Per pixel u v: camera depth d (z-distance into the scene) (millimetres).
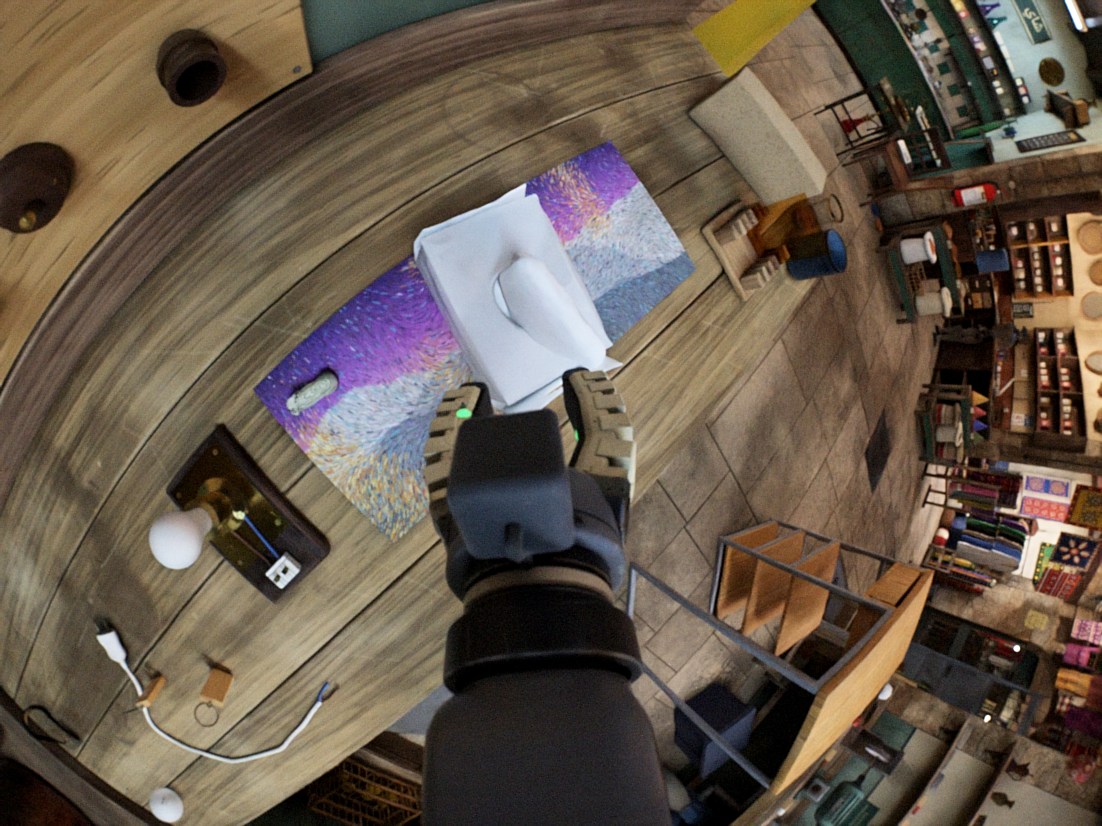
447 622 388
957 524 4354
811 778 1204
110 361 218
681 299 481
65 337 161
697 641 1802
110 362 218
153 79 90
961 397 2625
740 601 1815
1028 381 2459
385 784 949
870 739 1273
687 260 479
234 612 288
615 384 449
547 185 393
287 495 314
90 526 209
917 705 1308
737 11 722
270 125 221
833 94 2241
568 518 71
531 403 337
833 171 2136
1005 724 1214
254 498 286
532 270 236
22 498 151
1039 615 2173
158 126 122
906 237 2423
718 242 486
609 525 95
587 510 92
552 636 62
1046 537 2716
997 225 2515
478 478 66
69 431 193
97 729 162
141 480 241
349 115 293
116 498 226
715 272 504
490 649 61
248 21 110
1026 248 2278
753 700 2187
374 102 301
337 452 331
